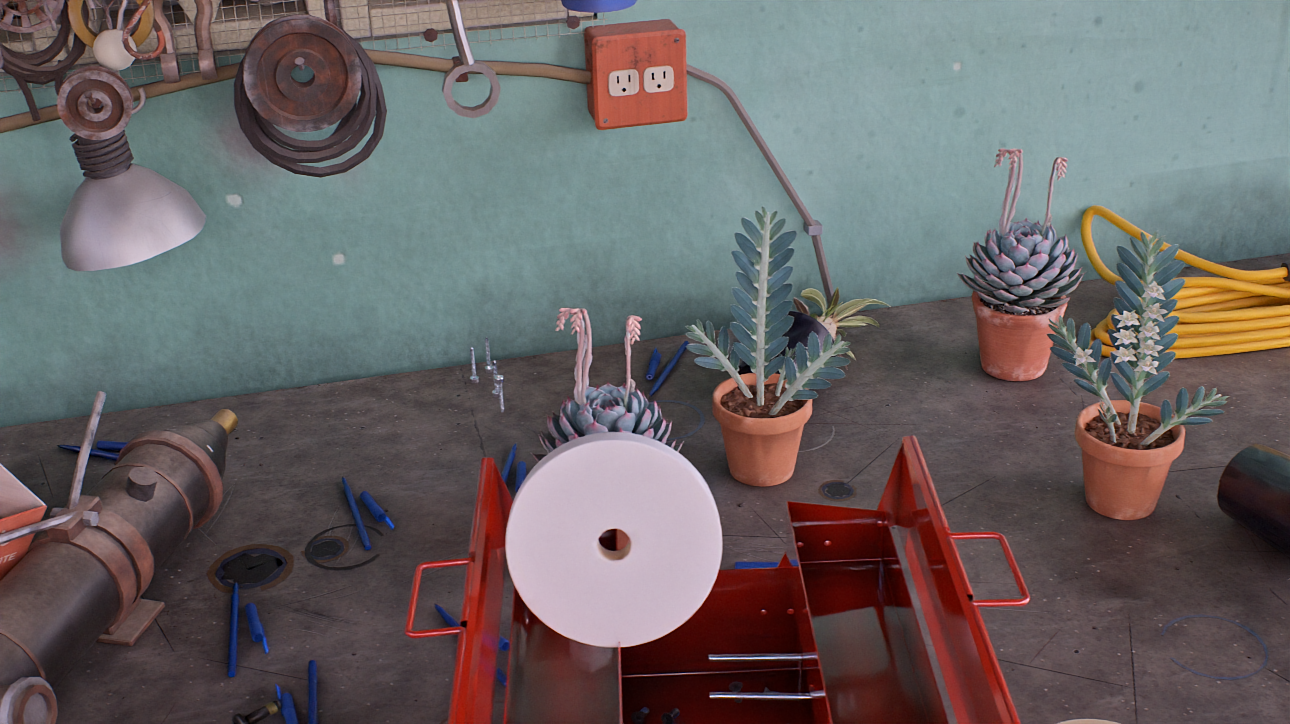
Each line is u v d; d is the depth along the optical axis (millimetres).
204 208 1711
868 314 1918
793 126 1828
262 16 1651
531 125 1754
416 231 1780
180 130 1667
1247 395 1713
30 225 1676
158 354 1776
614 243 1844
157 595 1450
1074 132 1918
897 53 1816
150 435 1492
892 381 1766
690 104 1786
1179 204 2001
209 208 1713
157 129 1661
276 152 1619
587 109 1761
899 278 1956
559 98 1747
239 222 1728
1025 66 1862
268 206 1727
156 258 1725
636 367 1816
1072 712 1268
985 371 1776
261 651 1372
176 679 1341
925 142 1877
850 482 1583
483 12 1689
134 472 1419
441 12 1668
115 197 1535
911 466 1193
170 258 1728
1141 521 1505
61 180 1662
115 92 1492
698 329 1578
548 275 1843
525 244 1818
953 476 1587
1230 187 2008
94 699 1321
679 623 1097
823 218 1893
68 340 1744
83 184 1555
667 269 1876
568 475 1076
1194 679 1299
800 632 1181
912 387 1753
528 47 1713
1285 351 1800
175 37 1628
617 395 1422
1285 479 1419
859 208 1898
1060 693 1289
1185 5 1874
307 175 1650
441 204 1772
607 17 1718
